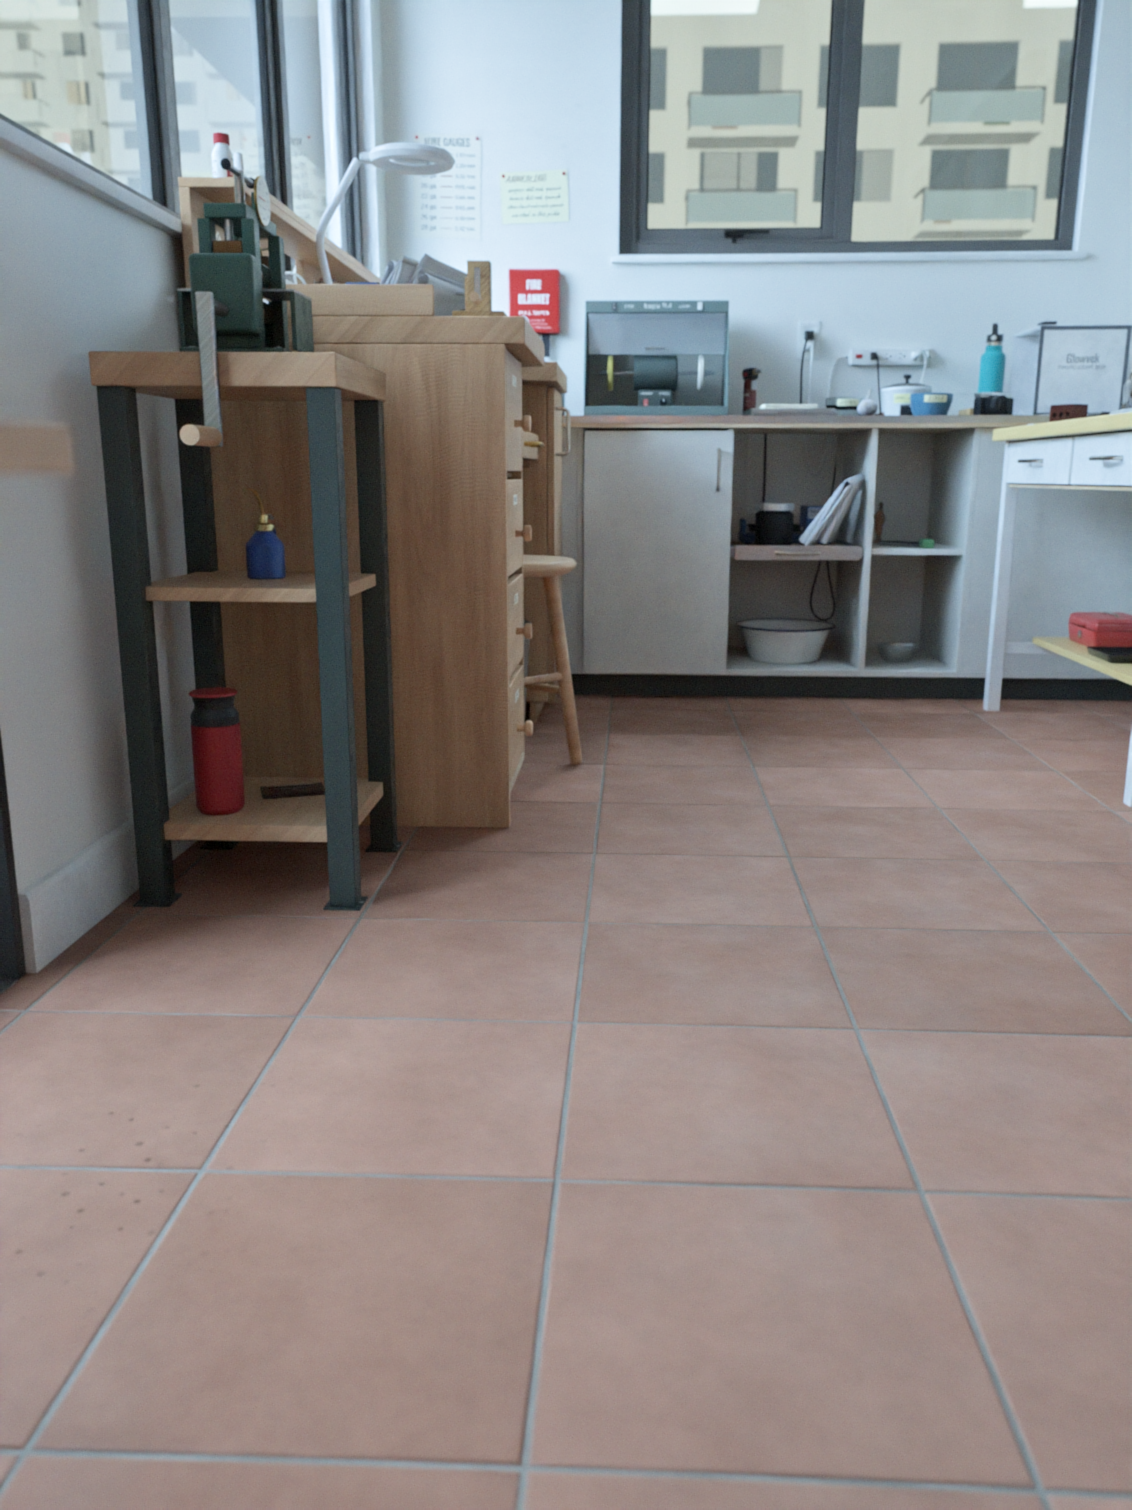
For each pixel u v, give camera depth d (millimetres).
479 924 1780
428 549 2157
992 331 3673
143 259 1954
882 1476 807
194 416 1972
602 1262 1020
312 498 1706
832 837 2215
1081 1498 792
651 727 3172
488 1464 816
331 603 1738
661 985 1570
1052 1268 1017
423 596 2176
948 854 2119
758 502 3958
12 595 1556
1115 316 3784
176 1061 1365
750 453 3924
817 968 1626
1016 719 3294
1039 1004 1521
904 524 3910
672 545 3473
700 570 3485
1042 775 2680
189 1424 849
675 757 2836
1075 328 3444
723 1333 937
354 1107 1266
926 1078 1332
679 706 3462
